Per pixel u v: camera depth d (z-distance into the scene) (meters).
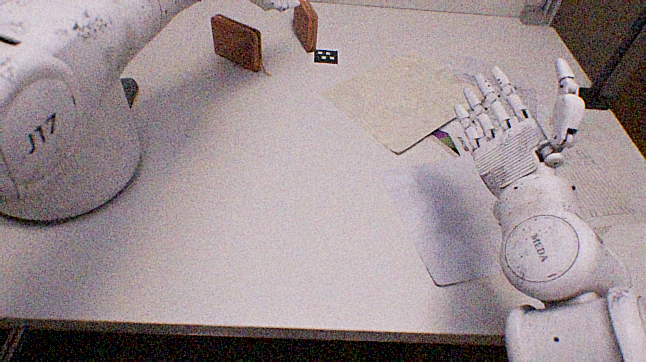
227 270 0.552
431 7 1.071
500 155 0.461
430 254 0.591
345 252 0.584
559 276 0.326
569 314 0.325
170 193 0.628
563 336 0.316
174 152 0.683
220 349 1.259
